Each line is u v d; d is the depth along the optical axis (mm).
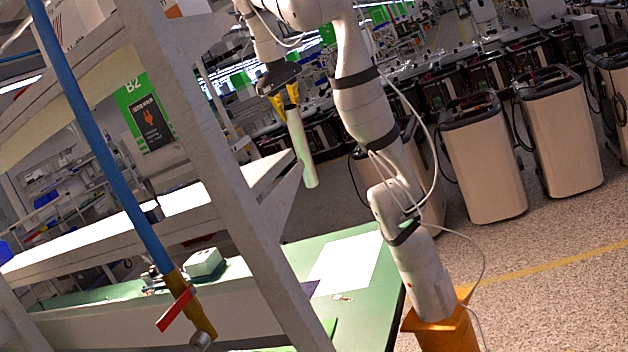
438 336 895
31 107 621
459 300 936
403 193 832
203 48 609
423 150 2705
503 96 4736
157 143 4899
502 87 4749
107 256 695
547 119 2223
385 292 1005
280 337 672
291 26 725
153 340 749
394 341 859
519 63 4592
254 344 699
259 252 575
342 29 728
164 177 5072
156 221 517
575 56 4318
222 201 560
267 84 1035
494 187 2432
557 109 2181
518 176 2402
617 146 2445
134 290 1789
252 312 631
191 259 1603
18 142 784
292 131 1141
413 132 2712
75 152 8487
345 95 748
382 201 835
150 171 5147
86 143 8812
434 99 5080
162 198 944
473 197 2509
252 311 630
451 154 2482
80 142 4120
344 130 5628
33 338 769
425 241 862
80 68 557
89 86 669
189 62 571
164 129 4789
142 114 4806
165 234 627
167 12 666
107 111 9582
